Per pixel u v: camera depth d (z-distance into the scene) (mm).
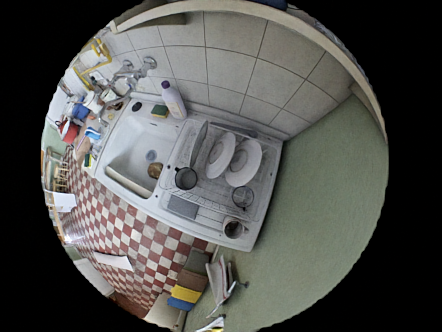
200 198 488
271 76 261
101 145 530
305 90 246
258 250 414
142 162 686
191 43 228
